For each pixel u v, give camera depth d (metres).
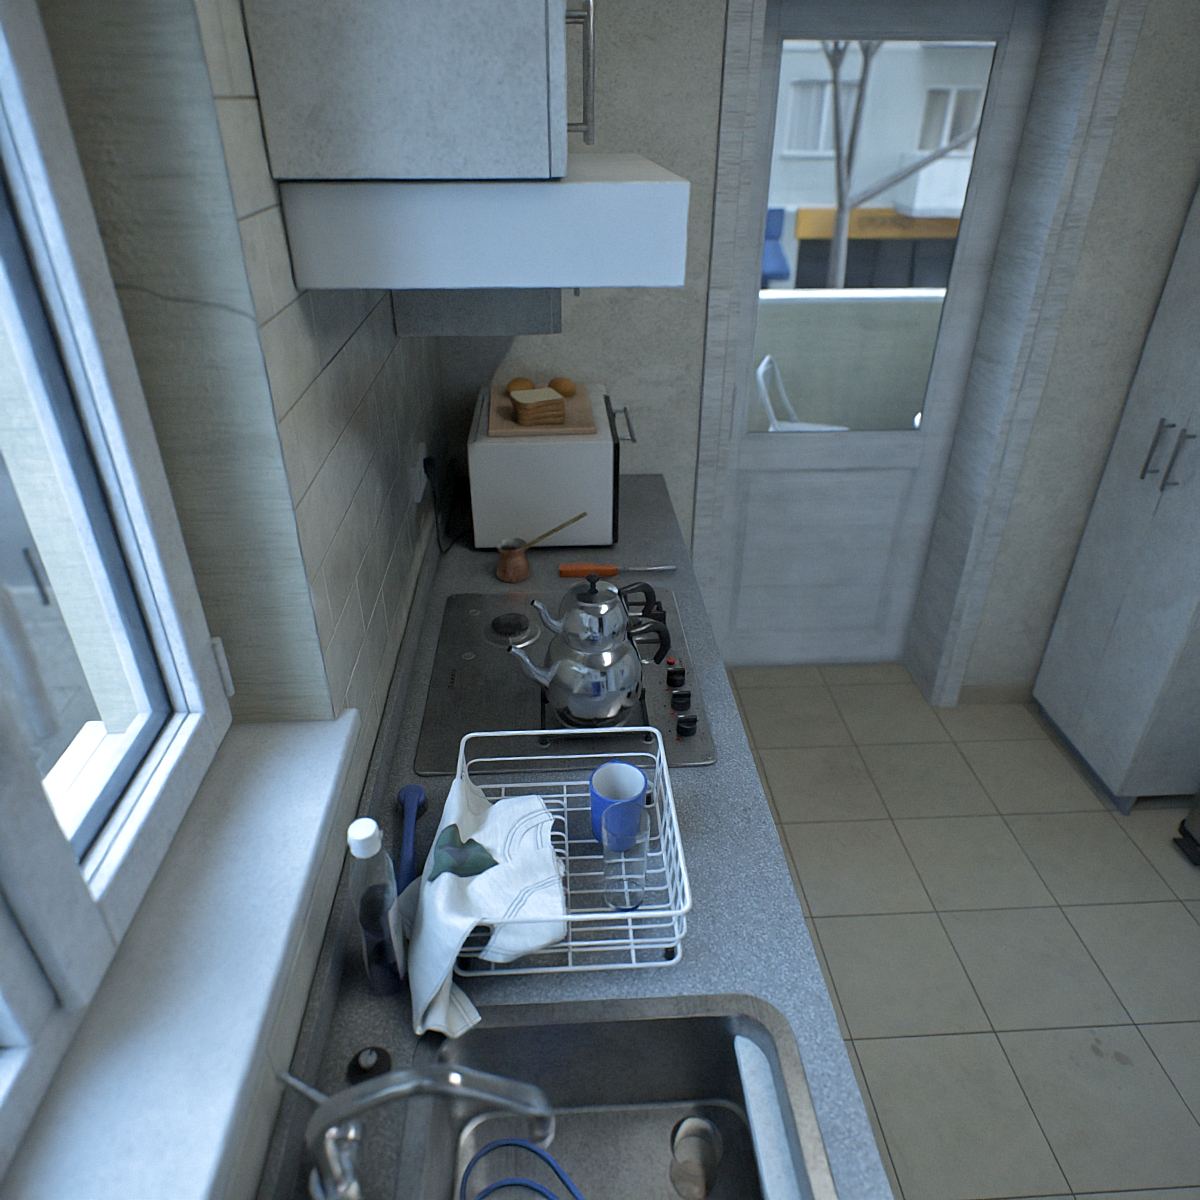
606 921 1.126
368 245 0.970
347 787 1.175
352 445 1.257
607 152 2.054
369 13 0.843
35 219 0.714
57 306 0.750
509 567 1.902
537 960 1.074
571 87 1.981
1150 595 2.316
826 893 2.276
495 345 2.272
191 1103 0.694
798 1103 0.920
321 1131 0.721
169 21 0.732
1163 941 2.149
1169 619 2.247
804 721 2.908
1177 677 2.266
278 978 0.800
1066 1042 1.917
